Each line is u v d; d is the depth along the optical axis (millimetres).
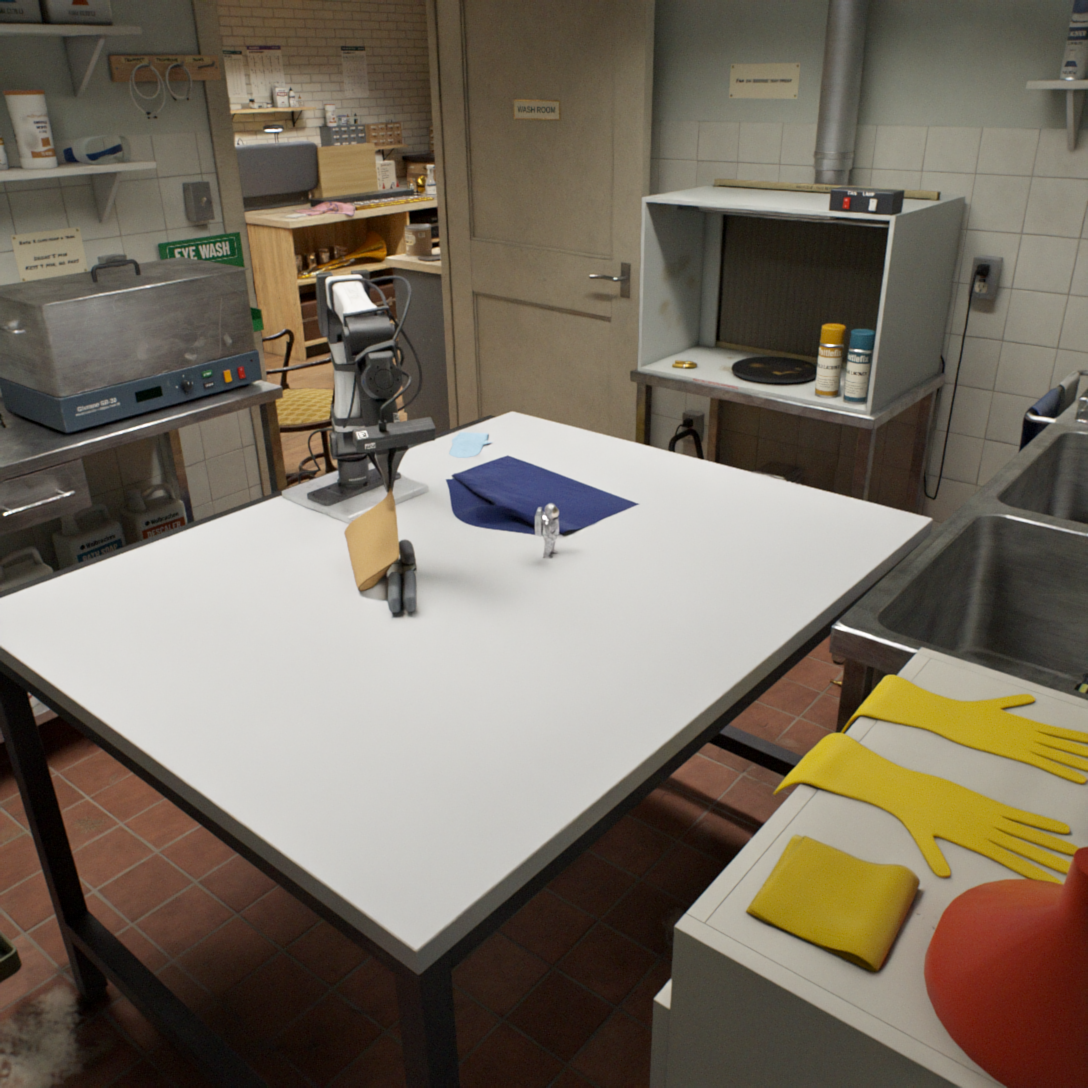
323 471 4619
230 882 2281
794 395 2860
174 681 1445
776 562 1766
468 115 3803
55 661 1499
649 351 3163
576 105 3439
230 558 1809
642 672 1451
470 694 1405
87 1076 1844
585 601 1646
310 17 9063
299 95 9109
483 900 1066
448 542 1858
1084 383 2865
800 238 3083
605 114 3367
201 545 1860
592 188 3504
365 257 6996
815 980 864
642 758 1270
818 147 2969
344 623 1591
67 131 2827
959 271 2976
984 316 2974
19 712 1705
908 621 1672
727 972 897
